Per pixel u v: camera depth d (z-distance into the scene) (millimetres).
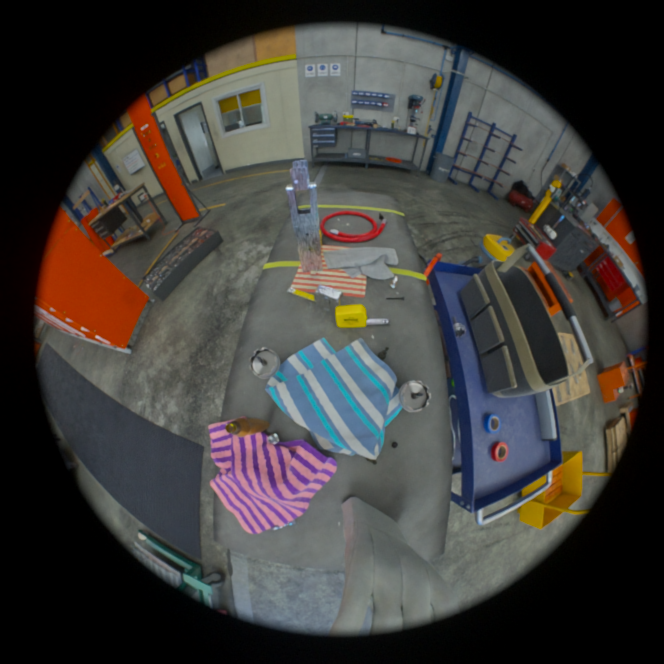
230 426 168
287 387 287
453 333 463
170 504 572
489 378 401
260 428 221
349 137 2755
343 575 484
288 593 384
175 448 777
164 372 1011
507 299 358
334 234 491
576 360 710
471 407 409
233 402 289
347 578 65
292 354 333
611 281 1220
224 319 1234
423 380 315
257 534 175
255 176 2850
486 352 438
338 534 186
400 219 576
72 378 788
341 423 260
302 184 224
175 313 1255
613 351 1119
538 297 379
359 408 273
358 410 271
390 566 77
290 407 272
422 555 158
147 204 3185
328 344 341
